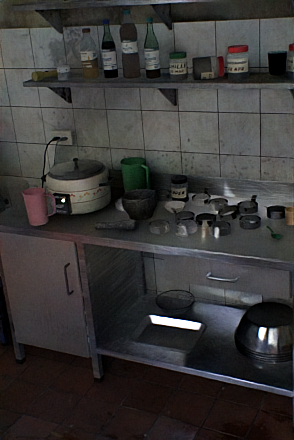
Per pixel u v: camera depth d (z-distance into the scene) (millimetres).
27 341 3145
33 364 3247
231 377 2691
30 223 2866
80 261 2815
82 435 2730
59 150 3372
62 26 3081
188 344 2941
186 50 2848
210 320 3121
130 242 2615
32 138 3421
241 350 2841
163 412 2823
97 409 2879
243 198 2964
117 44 2987
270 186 2888
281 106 2753
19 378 3146
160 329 3079
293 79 2520
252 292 2462
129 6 2889
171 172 3119
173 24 2832
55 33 3113
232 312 3174
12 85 3346
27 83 2993
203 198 2994
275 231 2586
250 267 2423
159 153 3109
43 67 3218
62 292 2914
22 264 2959
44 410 2906
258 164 2901
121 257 3195
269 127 2812
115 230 2730
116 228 2715
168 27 2801
